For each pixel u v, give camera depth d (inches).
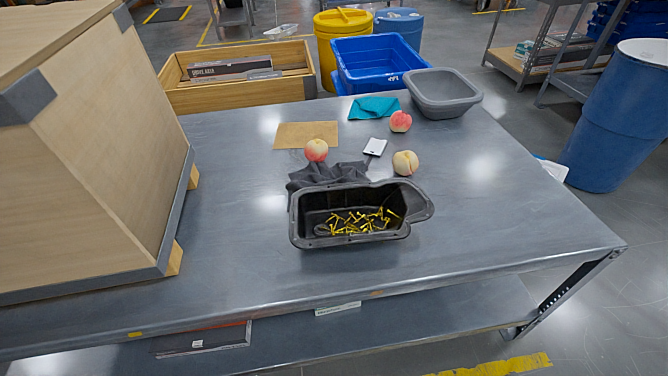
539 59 92.30
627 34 93.90
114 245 21.28
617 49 51.82
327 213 31.77
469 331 38.37
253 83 83.08
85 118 18.45
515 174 34.94
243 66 100.42
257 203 33.50
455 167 36.33
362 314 40.37
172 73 98.32
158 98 29.28
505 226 29.62
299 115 46.93
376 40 71.60
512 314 39.45
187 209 33.33
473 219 30.44
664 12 90.27
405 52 66.12
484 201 32.13
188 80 104.62
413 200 28.51
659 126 51.17
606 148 57.52
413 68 62.82
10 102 13.50
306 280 26.39
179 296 25.86
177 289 26.35
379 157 38.29
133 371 36.65
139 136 24.54
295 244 25.65
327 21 90.70
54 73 16.54
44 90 15.51
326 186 30.51
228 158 39.75
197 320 24.51
